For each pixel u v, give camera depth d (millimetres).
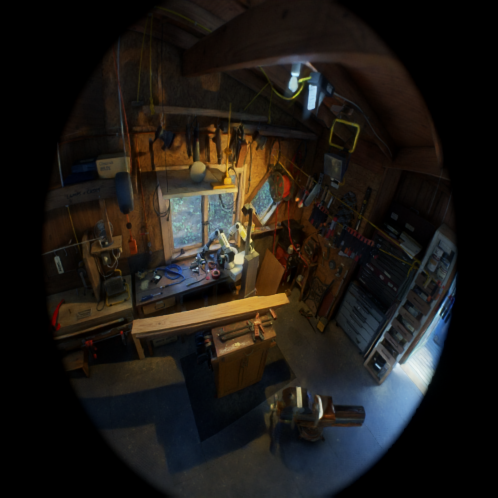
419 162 1459
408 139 1516
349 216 2751
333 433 2137
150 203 2159
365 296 2760
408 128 1324
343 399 2456
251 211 1998
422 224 2278
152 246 2377
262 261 3658
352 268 2981
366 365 2813
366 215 2550
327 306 3350
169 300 2284
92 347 1887
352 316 3008
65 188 1191
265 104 2369
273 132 2251
